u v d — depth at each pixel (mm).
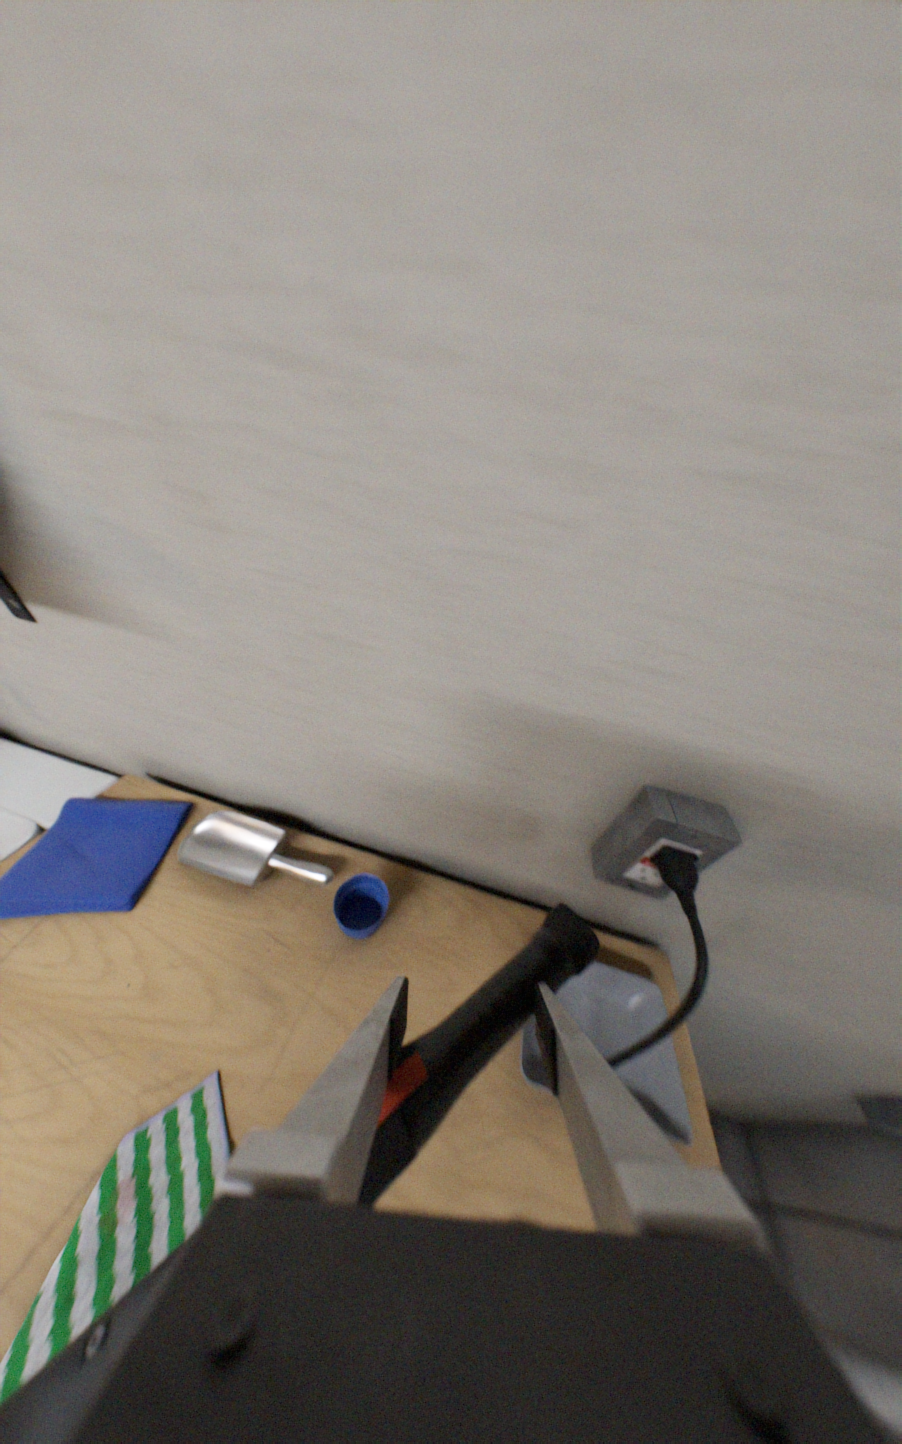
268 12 119
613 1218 77
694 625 204
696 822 263
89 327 189
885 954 346
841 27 98
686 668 221
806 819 269
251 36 122
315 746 376
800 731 227
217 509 236
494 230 135
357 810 438
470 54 114
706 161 115
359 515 214
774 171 113
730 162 114
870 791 241
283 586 260
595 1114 91
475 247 138
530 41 110
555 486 180
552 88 114
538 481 180
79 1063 281
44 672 426
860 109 104
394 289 151
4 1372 184
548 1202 264
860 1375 398
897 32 96
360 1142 95
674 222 124
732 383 143
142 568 284
